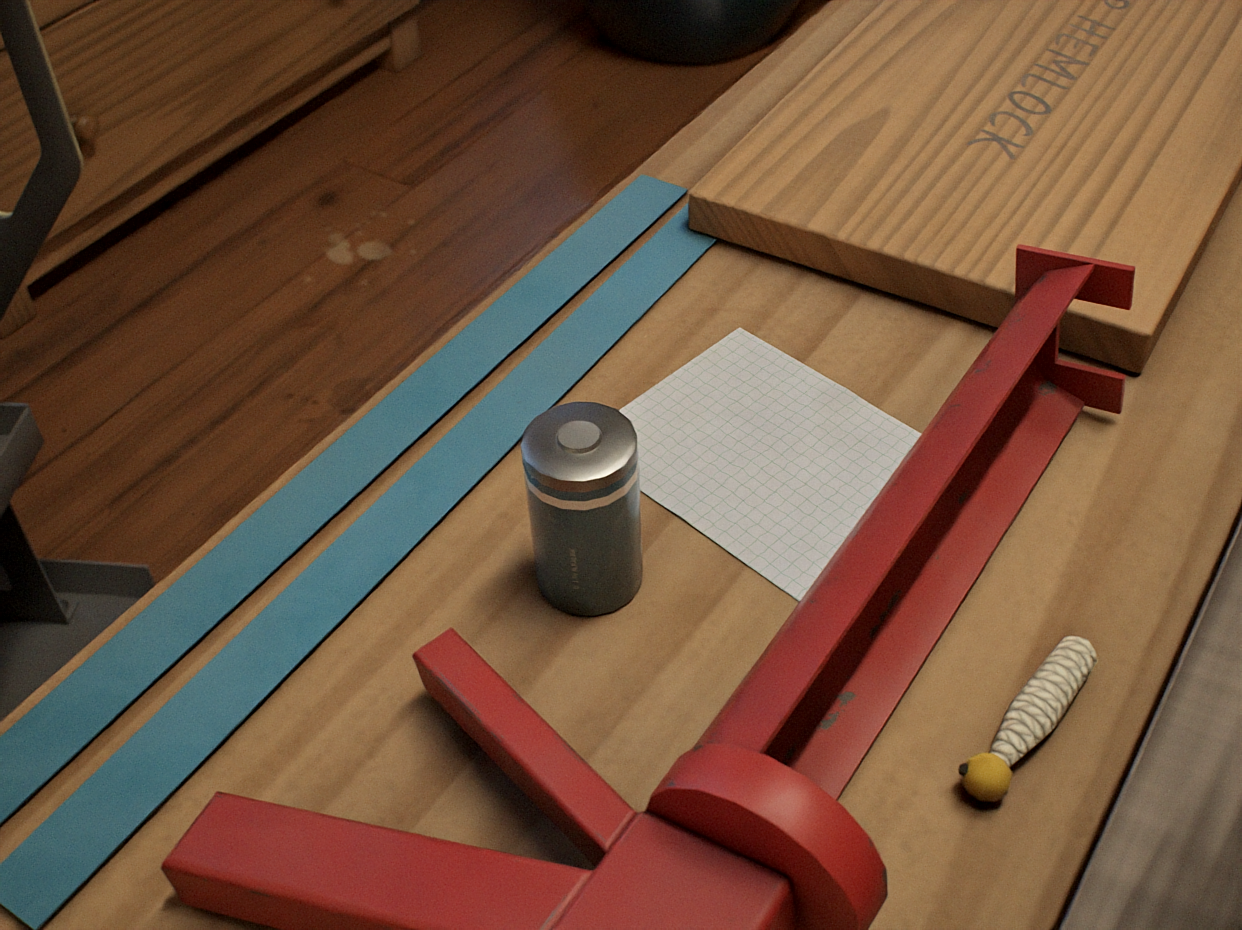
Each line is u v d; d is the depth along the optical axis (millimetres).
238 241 1852
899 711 399
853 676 400
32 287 1800
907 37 645
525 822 379
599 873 326
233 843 350
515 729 366
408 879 333
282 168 1979
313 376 1643
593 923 316
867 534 377
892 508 382
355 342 1685
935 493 377
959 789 380
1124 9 658
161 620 433
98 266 1827
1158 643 412
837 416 489
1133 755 385
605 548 409
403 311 1725
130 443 1573
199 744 398
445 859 336
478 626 429
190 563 454
